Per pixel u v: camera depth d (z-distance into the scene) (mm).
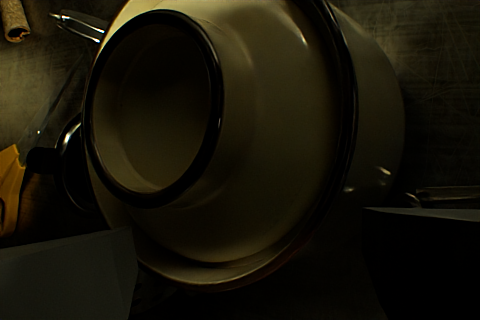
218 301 270
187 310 282
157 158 165
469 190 178
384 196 189
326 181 153
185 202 151
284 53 147
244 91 143
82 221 344
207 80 153
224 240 159
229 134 139
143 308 256
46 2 387
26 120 395
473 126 195
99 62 166
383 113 166
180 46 161
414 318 71
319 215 139
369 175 163
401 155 189
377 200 184
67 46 364
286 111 145
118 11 193
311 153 145
